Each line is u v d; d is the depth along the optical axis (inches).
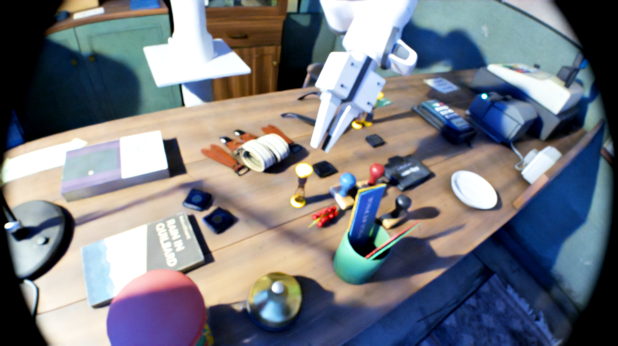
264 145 22.61
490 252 66.66
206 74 36.71
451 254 20.43
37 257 14.07
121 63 57.42
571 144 38.97
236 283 16.39
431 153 29.24
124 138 21.66
